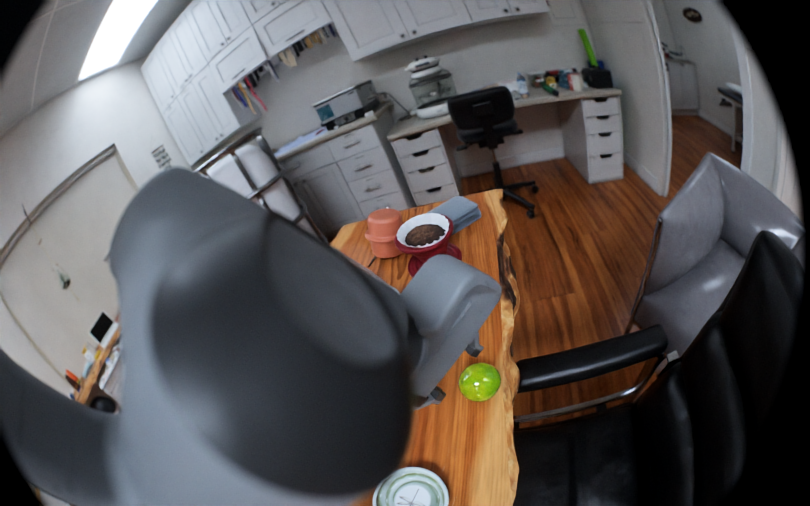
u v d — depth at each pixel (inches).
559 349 39.33
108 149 63.82
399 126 77.08
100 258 61.47
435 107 67.68
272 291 2.09
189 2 55.10
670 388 9.24
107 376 42.85
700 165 16.70
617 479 9.87
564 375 14.33
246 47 65.25
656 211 46.87
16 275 23.93
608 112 51.45
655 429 9.09
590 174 65.05
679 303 17.83
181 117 84.93
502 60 68.85
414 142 73.38
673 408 8.12
